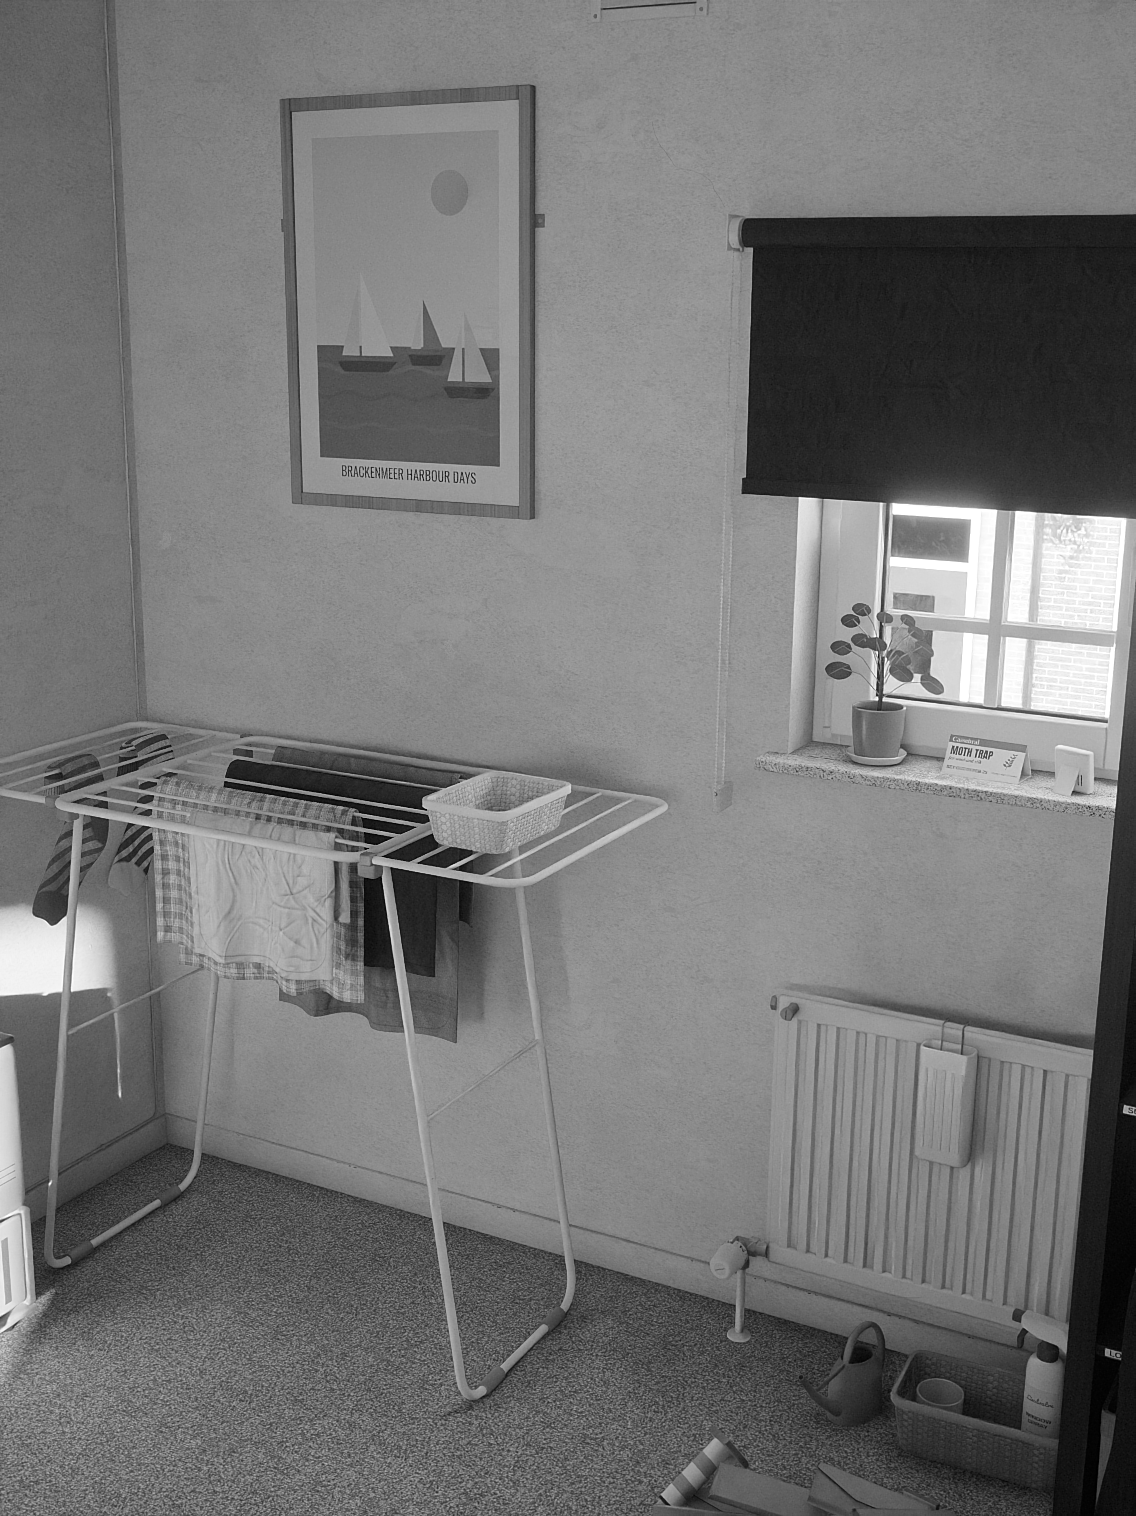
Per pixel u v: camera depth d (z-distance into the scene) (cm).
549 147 292.8
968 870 284.9
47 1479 271.8
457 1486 271.4
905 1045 285.4
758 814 300.2
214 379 334.3
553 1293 324.6
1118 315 254.7
